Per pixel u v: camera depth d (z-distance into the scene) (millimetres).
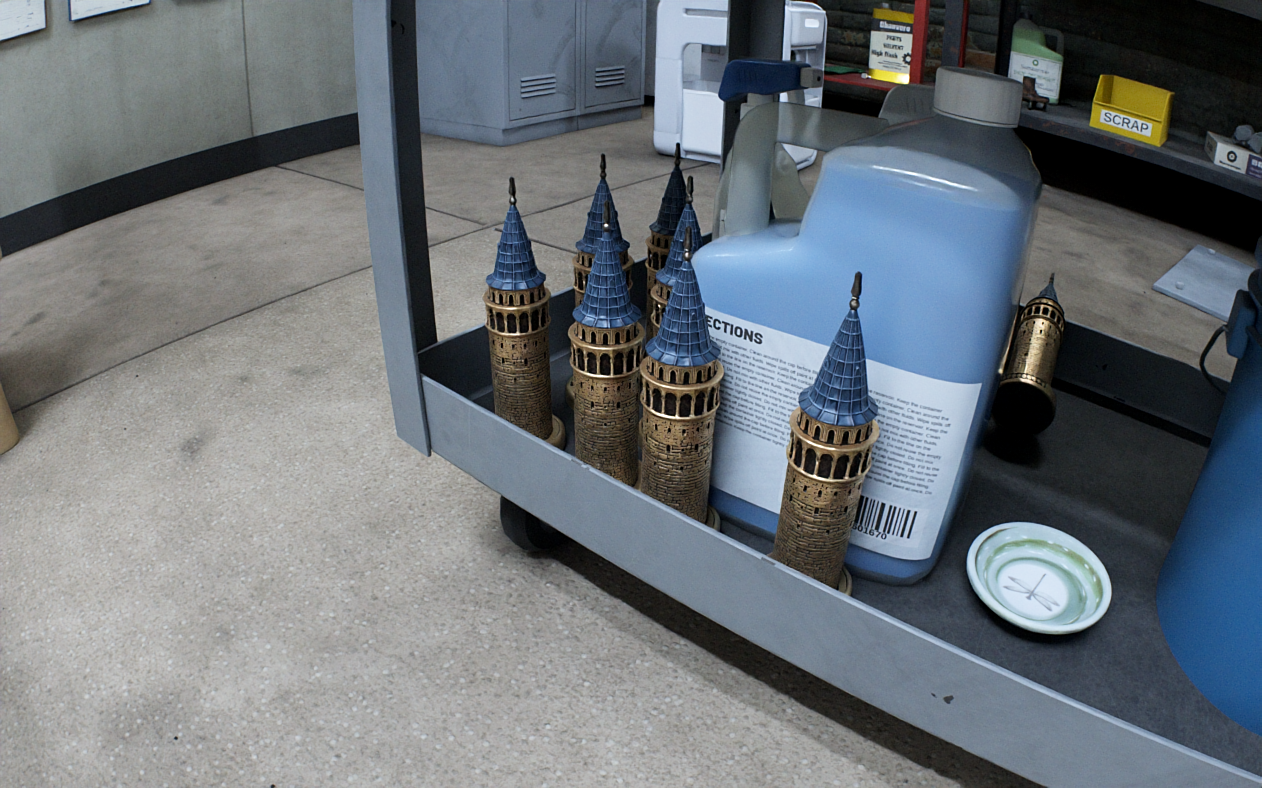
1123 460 532
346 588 591
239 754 432
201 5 1581
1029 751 295
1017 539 433
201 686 479
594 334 434
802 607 360
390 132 429
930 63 2489
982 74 327
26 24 1204
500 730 479
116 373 894
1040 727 287
